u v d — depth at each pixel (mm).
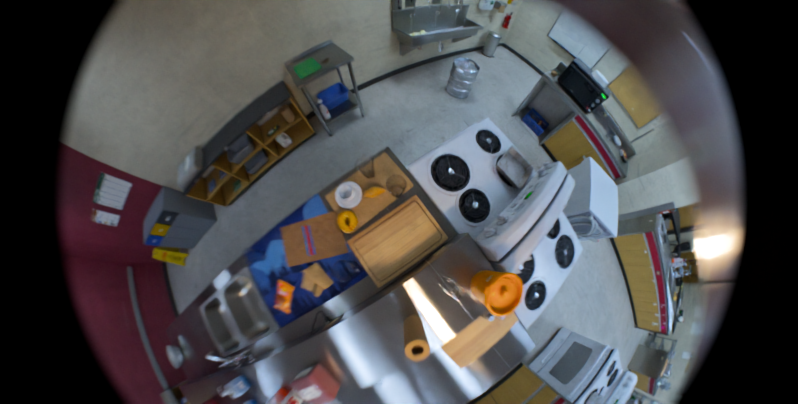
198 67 629
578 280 1505
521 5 1789
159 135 646
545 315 1413
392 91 2274
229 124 1244
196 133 1020
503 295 459
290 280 754
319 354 530
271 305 704
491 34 2206
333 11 1060
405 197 887
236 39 719
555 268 764
